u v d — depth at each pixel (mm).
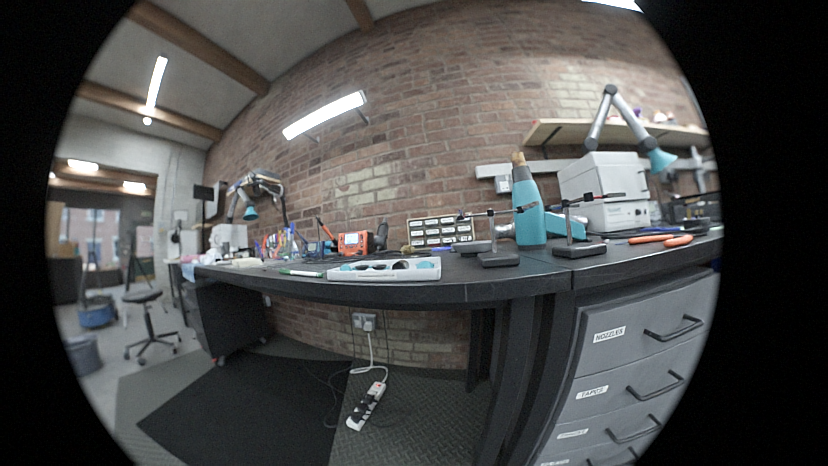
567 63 504
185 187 2031
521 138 685
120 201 2078
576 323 164
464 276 201
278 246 871
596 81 438
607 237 240
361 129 1017
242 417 415
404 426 472
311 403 592
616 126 333
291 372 812
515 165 343
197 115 1504
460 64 779
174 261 1074
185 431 227
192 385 475
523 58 622
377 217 969
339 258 587
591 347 135
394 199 935
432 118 856
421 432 432
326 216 1094
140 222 2741
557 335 169
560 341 165
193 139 1913
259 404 519
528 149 674
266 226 1346
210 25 566
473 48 735
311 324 1151
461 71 780
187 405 346
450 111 818
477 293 171
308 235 1151
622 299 130
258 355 930
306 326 1170
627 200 287
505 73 681
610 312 128
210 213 1731
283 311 1271
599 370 121
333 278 249
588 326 142
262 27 820
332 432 442
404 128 915
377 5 852
